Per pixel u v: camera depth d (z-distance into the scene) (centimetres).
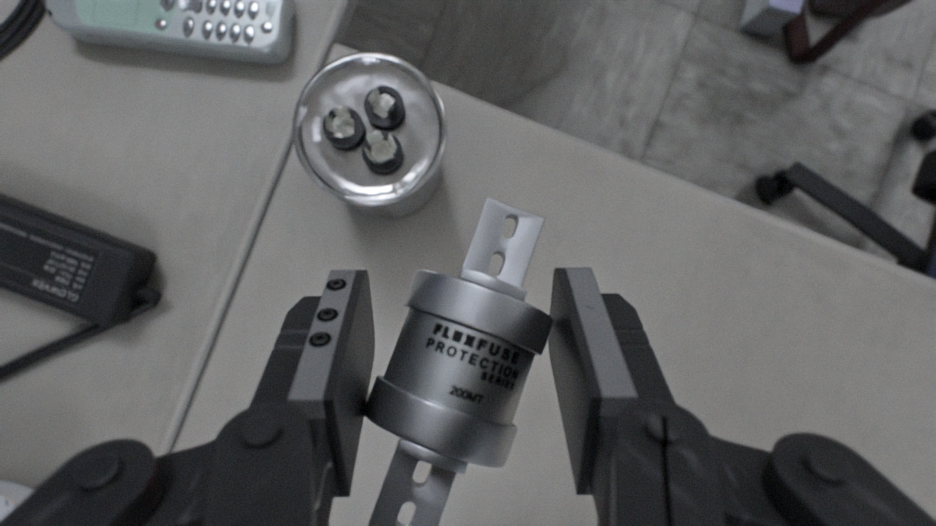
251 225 35.6
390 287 35.9
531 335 10.7
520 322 10.5
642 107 111.9
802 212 113.0
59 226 32.4
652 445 7.6
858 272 37.2
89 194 35.3
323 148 26.0
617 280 36.5
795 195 113.0
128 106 35.4
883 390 37.2
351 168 26.1
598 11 111.8
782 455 7.4
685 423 7.9
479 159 36.3
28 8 34.9
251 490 7.1
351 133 25.5
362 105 26.1
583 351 9.3
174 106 35.5
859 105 113.7
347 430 9.5
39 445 35.0
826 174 113.3
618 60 111.8
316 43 35.9
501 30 111.0
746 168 112.6
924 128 110.9
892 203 113.7
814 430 36.9
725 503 7.4
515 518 36.1
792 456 7.4
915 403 37.2
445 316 10.4
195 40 33.3
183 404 35.4
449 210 36.1
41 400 35.0
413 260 36.0
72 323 35.2
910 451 37.2
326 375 8.9
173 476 7.8
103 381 35.2
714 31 112.6
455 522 36.0
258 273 35.6
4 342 35.0
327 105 26.1
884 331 37.2
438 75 110.4
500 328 10.4
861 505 6.8
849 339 37.1
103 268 32.4
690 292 36.7
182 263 35.5
